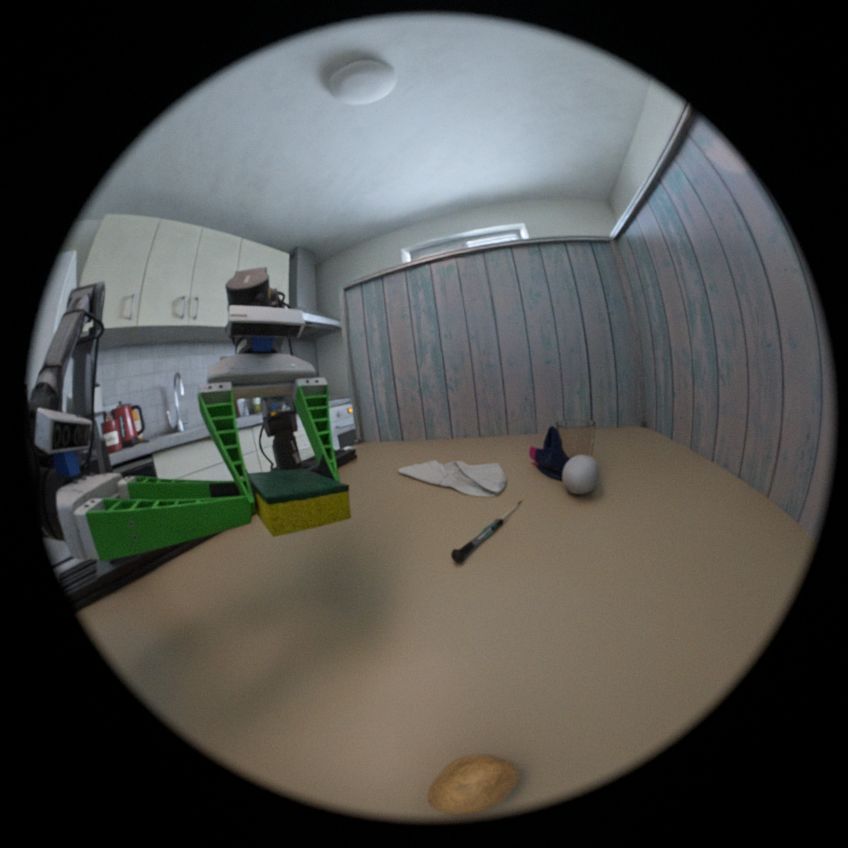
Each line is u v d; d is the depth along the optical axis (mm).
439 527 334
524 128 672
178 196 493
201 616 128
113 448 397
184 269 772
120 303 423
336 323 2000
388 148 872
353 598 205
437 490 462
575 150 756
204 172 468
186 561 211
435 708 85
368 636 157
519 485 428
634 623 107
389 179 1181
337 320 2027
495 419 801
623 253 521
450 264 750
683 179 121
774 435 102
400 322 845
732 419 217
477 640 145
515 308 715
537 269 665
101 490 58
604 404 675
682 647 55
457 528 326
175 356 1005
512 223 1566
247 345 232
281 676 97
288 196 1075
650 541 191
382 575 242
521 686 93
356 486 523
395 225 1809
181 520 91
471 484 437
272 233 1431
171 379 988
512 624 155
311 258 1940
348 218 1565
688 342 339
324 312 2275
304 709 71
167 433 956
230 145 398
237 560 247
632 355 614
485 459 601
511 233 1669
